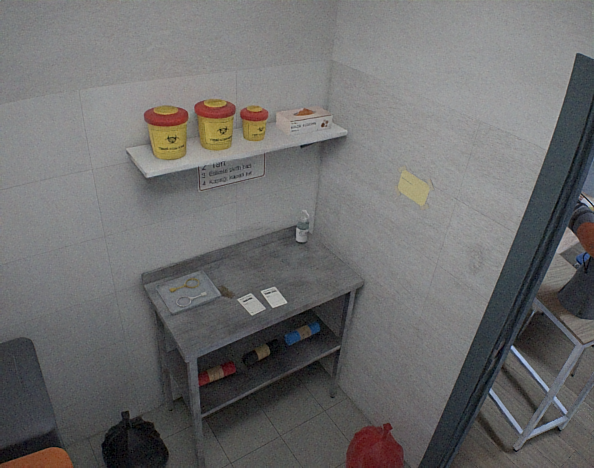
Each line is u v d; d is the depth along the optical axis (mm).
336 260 2337
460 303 1818
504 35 1372
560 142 1304
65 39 1434
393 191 1961
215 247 2238
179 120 1601
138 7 1513
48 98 1498
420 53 1660
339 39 1992
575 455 2429
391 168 1935
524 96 1378
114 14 1482
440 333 1955
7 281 1729
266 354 2346
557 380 2148
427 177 1787
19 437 1439
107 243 1899
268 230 2383
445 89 1613
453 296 1839
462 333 1851
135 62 1602
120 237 1919
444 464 2215
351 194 2203
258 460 2382
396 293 2123
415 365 2149
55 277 1842
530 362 3039
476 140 1564
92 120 1620
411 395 2234
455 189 1692
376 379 2448
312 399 2709
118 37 1528
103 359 2198
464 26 1480
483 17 1413
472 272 1728
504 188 1524
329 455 2430
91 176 1720
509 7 1326
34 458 1365
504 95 1434
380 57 1825
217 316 1961
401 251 2019
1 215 1595
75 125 1595
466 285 1769
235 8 1704
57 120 1551
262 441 2472
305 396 2723
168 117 1595
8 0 1258
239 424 2546
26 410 1510
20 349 1731
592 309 2089
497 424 2632
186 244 2130
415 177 1834
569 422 2632
